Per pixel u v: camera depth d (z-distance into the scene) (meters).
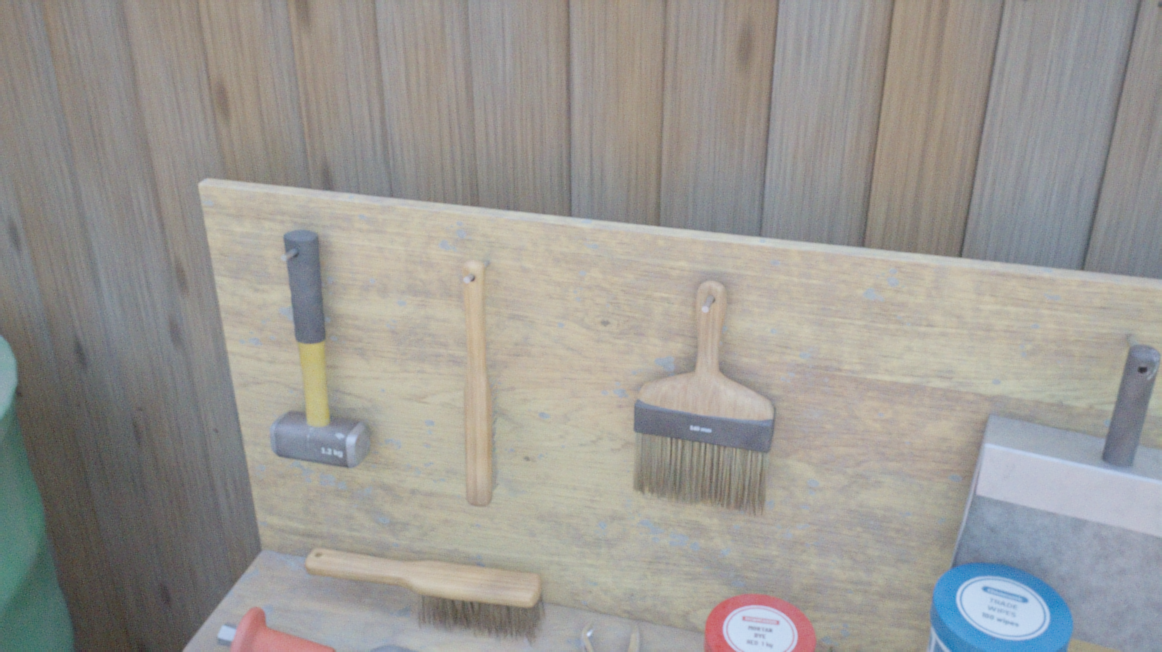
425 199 1.231
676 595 1.277
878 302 1.050
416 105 1.181
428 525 1.329
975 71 1.021
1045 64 1.000
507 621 1.310
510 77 1.138
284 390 1.293
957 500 1.124
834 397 1.107
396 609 1.328
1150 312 0.986
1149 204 1.031
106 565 1.661
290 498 1.369
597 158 1.153
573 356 1.167
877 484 1.140
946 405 1.079
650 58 1.094
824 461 1.144
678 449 1.134
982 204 1.070
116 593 1.685
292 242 1.149
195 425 1.482
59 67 1.276
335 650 1.236
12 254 1.430
